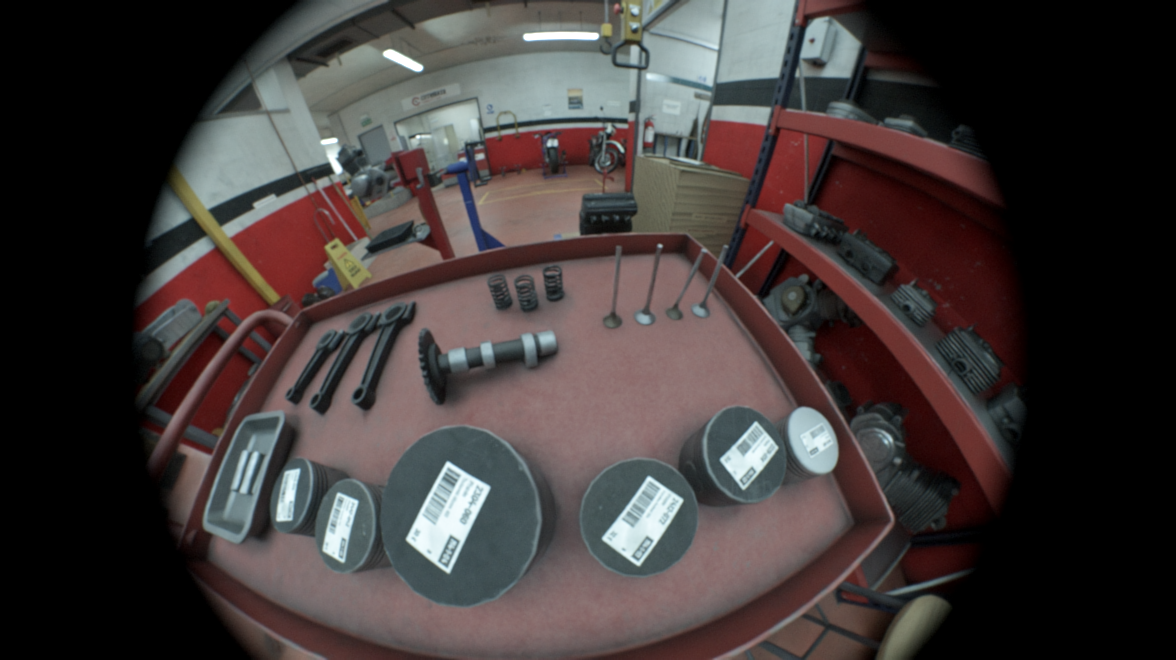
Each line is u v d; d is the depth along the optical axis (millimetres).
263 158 733
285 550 83
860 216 536
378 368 214
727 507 134
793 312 778
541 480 133
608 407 194
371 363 216
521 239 2115
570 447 173
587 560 120
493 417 190
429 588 65
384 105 3011
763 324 217
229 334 713
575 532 133
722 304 277
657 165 1171
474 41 2098
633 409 192
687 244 338
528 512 93
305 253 1499
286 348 233
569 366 222
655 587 105
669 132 2505
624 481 113
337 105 2329
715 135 1210
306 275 1546
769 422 127
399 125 3790
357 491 100
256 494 87
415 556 74
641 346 235
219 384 628
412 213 3695
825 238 605
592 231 1446
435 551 76
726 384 202
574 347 237
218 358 125
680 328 250
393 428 179
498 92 3686
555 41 2599
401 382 213
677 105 2167
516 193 3515
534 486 102
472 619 89
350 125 2991
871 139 227
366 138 3477
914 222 325
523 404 198
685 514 99
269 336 1121
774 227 686
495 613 94
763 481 103
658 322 256
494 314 273
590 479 157
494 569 75
